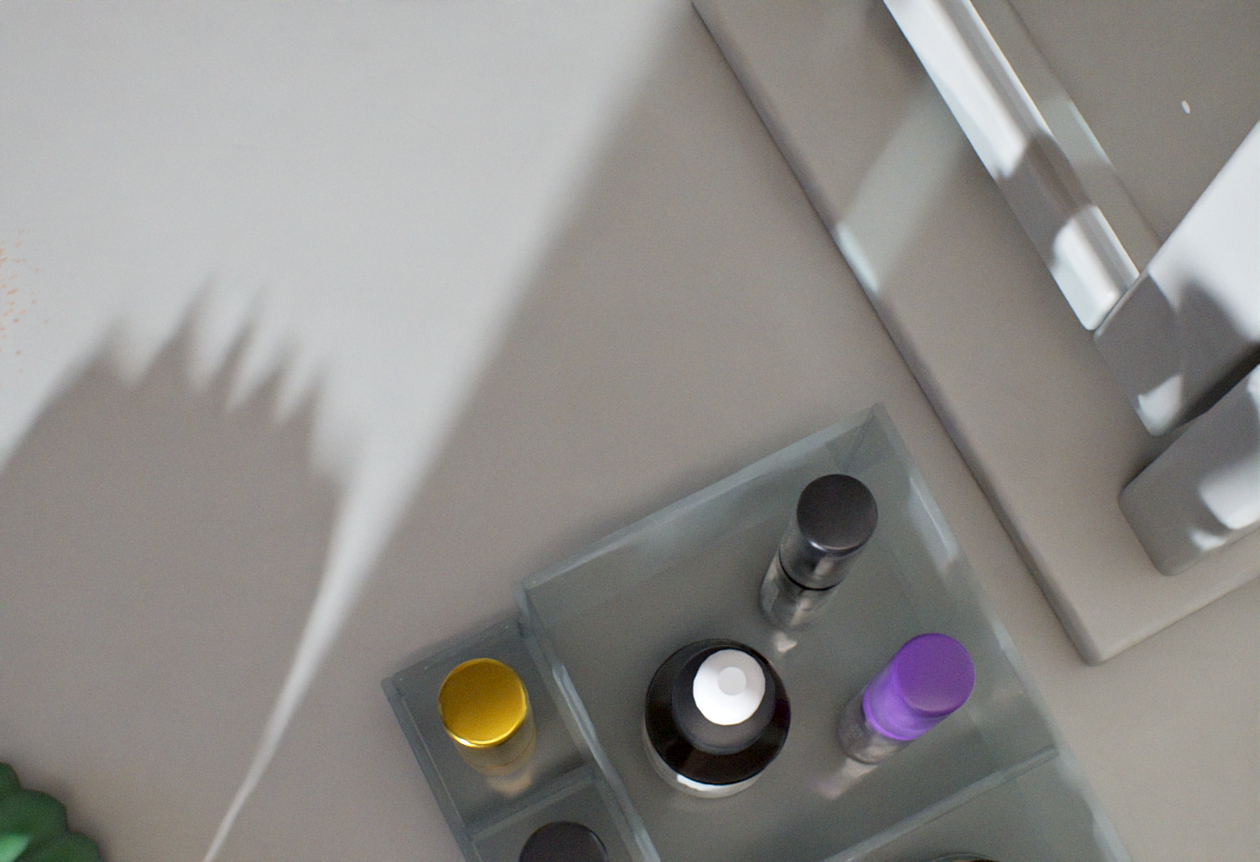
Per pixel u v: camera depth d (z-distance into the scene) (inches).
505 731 20.19
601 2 25.01
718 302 24.27
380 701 23.26
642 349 24.14
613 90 24.78
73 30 24.83
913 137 24.14
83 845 21.98
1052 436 23.43
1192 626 23.58
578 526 23.70
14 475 23.72
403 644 23.39
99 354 24.02
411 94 24.73
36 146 24.53
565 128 24.67
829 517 19.02
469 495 23.75
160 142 24.56
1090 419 23.48
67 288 24.18
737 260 24.37
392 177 24.52
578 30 24.93
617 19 24.97
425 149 24.59
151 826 22.94
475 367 24.06
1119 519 23.25
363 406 23.95
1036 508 23.26
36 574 23.49
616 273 24.32
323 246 24.33
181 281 24.22
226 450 23.82
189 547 23.58
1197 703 23.40
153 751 23.11
